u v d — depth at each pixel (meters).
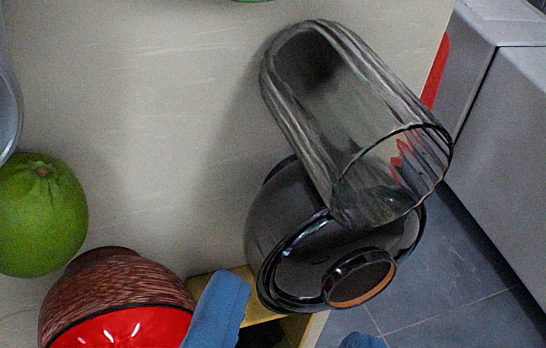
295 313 0.367
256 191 0.375
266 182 0.338
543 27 1.127
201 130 0.318
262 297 0.339
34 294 0.359
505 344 0.956
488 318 0.998
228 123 0.322
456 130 1.146
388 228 0.313
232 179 0.357
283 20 0.286
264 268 0.320
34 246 0.244
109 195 0.325
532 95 0.931
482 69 1.042
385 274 0.340
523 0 1.237
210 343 0.129
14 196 0.238
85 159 0.299
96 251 0.349
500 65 0.993
